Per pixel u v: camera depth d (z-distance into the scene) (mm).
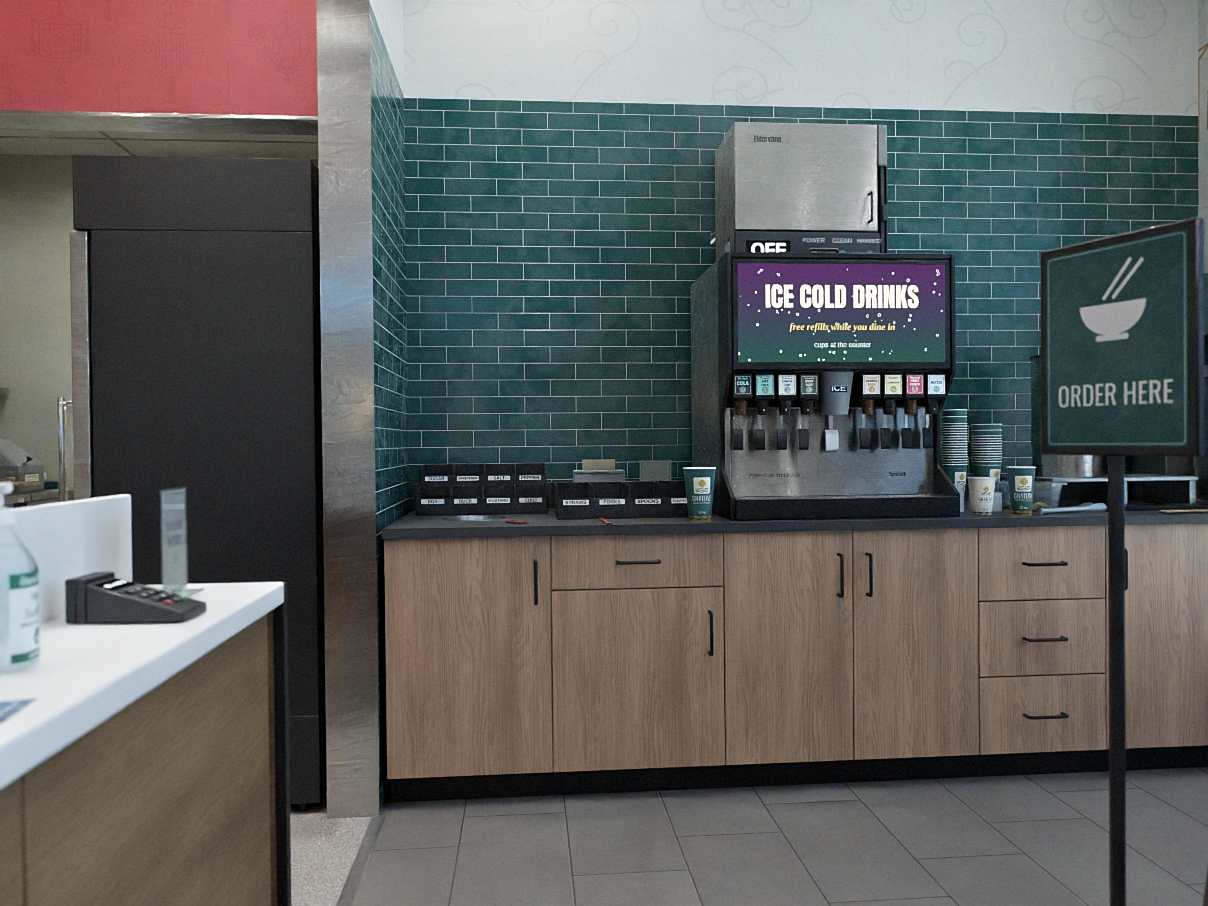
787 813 2769
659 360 3646
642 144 3632
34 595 1066
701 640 2884
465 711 2822
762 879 2355
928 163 3735
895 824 2682
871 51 3709
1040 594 2980
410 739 2808
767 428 3120
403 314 3463
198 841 1351
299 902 2260
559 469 3616
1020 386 3779
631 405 3638
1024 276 3775
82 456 2726
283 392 2773
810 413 3033
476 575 2820
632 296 3634
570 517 3044
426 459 3570
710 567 2884
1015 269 3772
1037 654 2982
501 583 2827
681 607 2877
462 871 2415
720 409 3077
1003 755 3059
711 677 2888
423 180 3558
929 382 3045
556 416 3613
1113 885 1519
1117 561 1508
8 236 5132
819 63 3691
